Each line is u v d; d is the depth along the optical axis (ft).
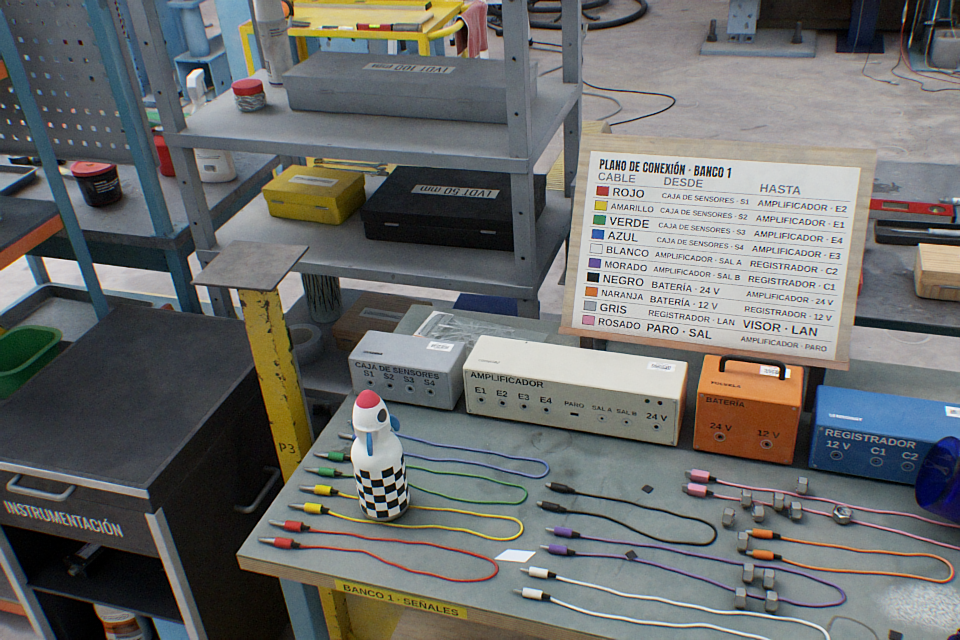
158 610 6.069
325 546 4.409
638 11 20.651
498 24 20.877
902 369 5.286
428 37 10.832
